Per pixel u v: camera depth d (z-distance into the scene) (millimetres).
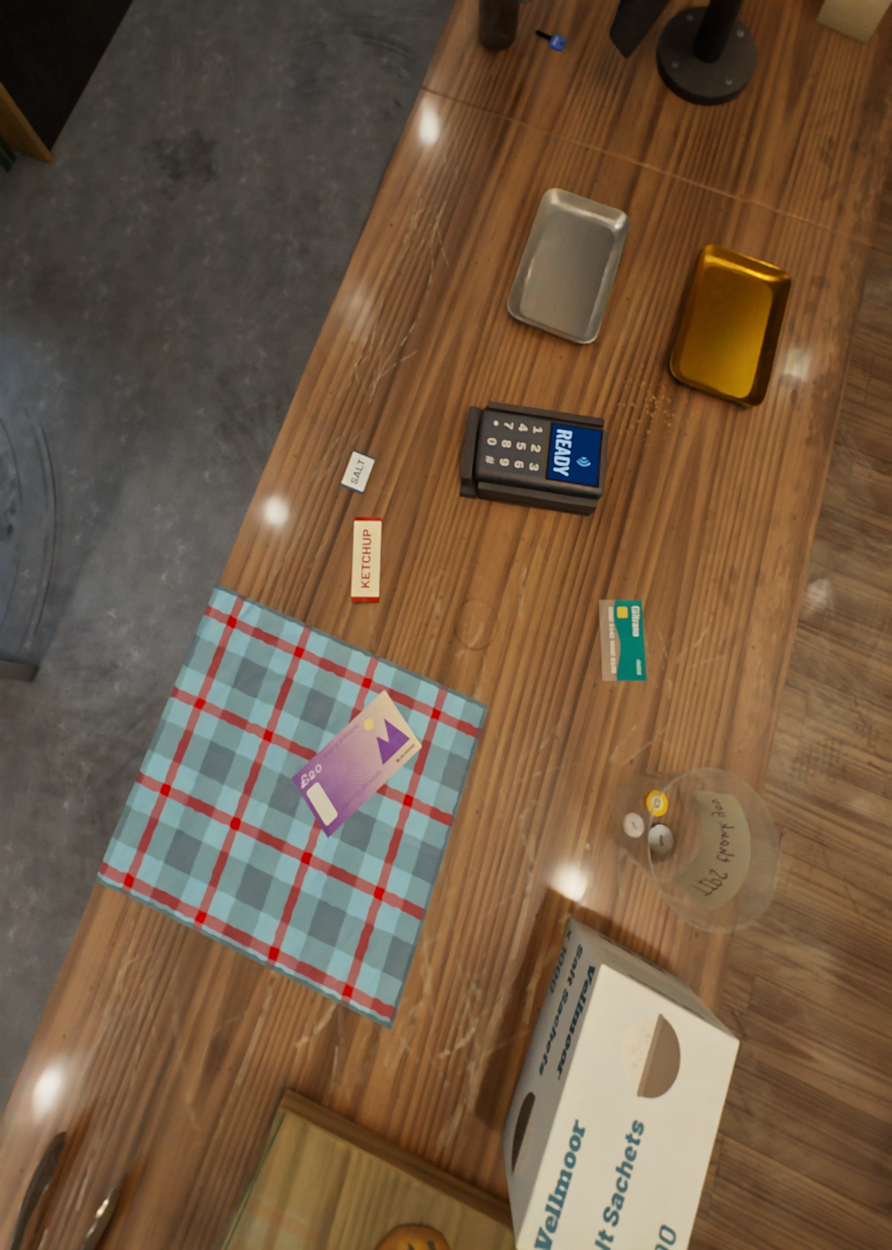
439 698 573
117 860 543
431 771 559
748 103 717
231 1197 492
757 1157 1280
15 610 1543
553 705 572
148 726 1479
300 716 571
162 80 1894
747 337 648
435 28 1928
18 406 1663
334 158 1826
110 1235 487
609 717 569
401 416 636
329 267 1747
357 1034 516
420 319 660
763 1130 1290
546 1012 500
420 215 688
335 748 562
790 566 598
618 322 657
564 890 538
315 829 549
